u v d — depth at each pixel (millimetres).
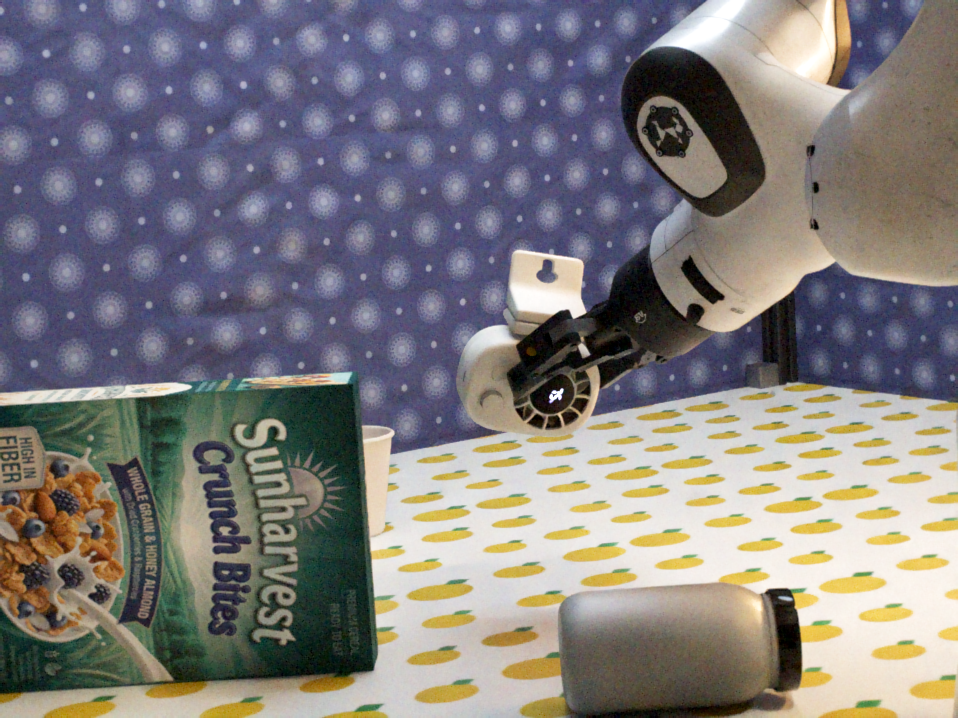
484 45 2244
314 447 1411
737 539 1745
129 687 1432
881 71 1064
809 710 1293
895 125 1040
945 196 1035
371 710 1347
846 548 1692
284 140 2111
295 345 2138
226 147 2074
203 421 1409
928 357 2337
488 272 2271
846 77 2382
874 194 1043
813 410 2320
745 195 1289
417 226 2213
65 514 1418
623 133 2364
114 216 2010
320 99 2131
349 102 2152
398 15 2178
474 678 1402
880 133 1043
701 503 1889
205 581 1425
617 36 2348
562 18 2301
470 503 1950
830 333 2458
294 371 2140
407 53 2188
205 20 2049
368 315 2186
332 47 2135
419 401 2232
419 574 1694
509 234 2283
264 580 1424
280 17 2097
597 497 1941
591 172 2342
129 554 1422
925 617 1480
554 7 2293
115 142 2004
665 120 1285
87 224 1994
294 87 2113
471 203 2251
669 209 2412
